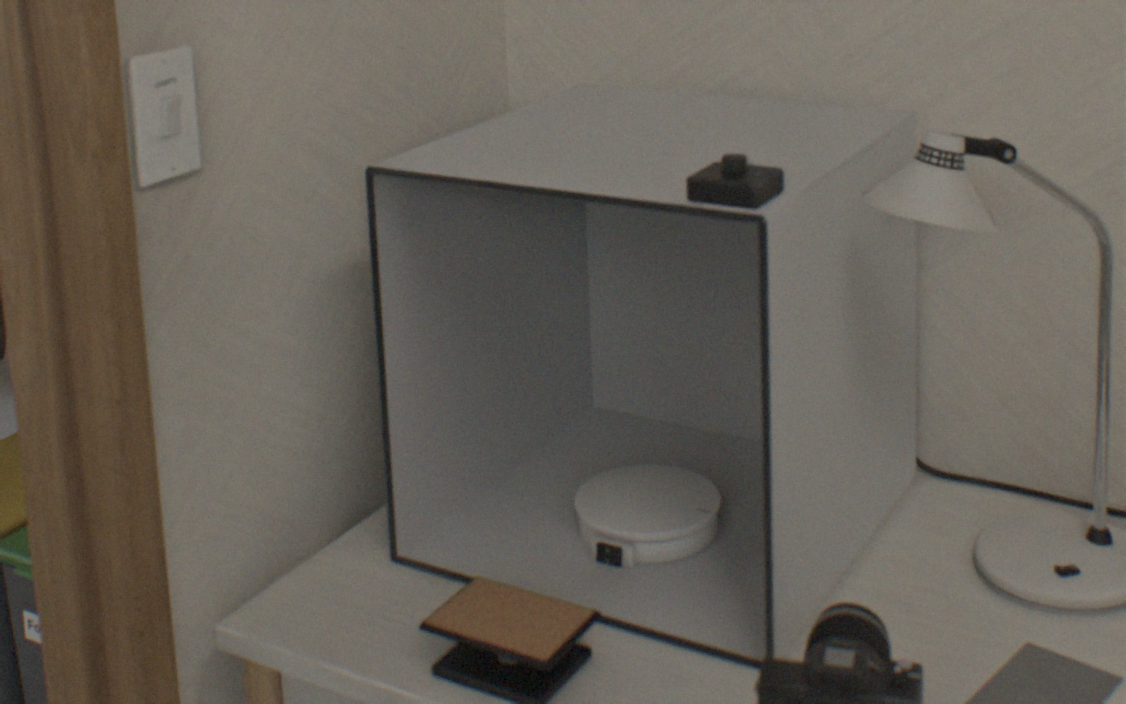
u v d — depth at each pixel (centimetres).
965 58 151.4
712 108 156.9
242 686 144.7
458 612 126.8
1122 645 125.6
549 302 168.0
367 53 157.4
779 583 125.1
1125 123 144.1
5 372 243.2
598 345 176.4
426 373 147.9
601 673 125.2
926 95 154.1
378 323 140.8
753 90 164.4
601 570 141.0
